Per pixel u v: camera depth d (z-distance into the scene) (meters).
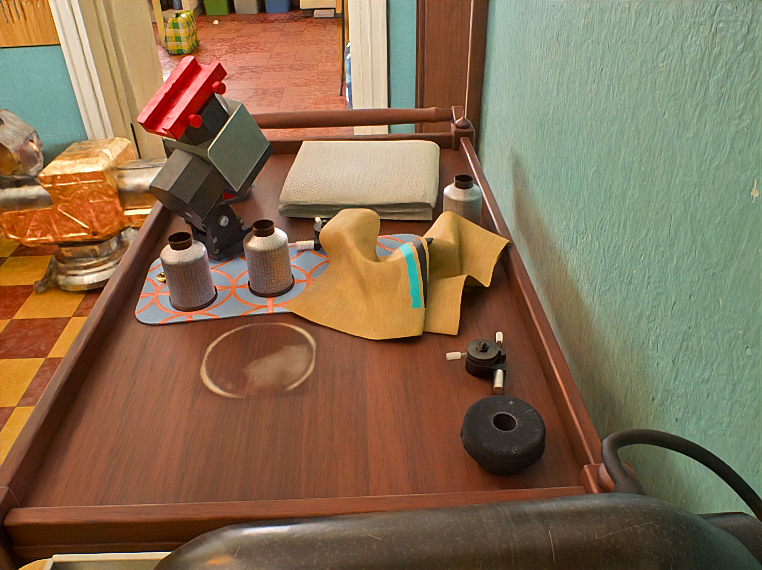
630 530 0.139
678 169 0.427
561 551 0.137
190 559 0.144
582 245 0.627
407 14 2.195
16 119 1.907
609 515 0.142
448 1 1.954
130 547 0.401
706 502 0.404
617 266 0.540
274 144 0.949
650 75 0.462
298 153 0.871
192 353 0.562
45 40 2.177
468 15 1.981
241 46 4.916
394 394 0.513
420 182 0.782
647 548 0.137
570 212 0.661
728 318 0.373
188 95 0.575
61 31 2.153
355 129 2.652
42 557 0.409
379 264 0.580
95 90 2.305
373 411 0.497
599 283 0.585
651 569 0.135
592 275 0.602
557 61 0.682
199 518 0.390
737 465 0.367
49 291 2.014
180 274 0.586
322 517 0.153
